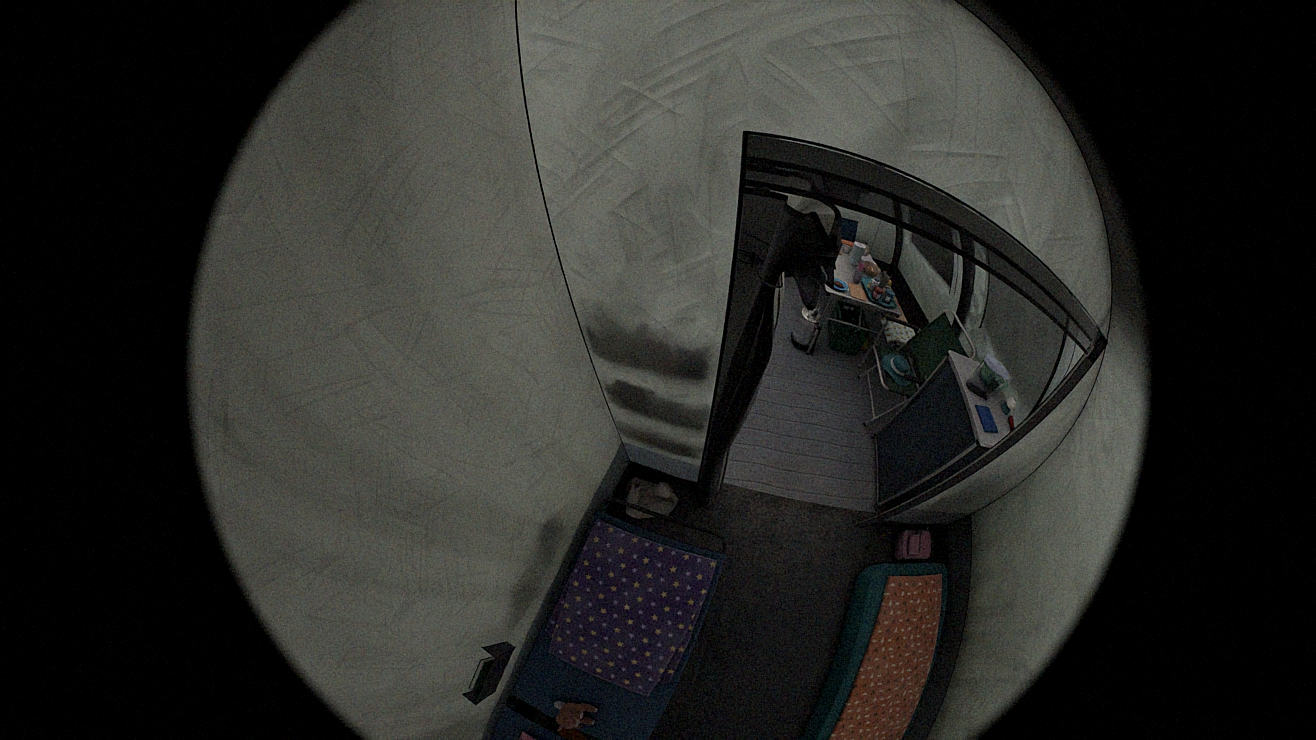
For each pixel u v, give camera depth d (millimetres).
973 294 1170
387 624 175
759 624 1011
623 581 902
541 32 205
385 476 279
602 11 174
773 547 1317
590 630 744
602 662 644
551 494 839
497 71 233
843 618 930
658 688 591
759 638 951
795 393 2050
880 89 172
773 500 1517
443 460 412
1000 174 131
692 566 944
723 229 452
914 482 1056
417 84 130
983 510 753
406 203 233
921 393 1223
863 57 144
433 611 316
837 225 359
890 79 150
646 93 294
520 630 668
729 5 145
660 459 1404
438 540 388
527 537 724
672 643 714
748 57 213
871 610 806
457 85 190
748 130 308
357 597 141
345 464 199
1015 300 626
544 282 610
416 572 309
